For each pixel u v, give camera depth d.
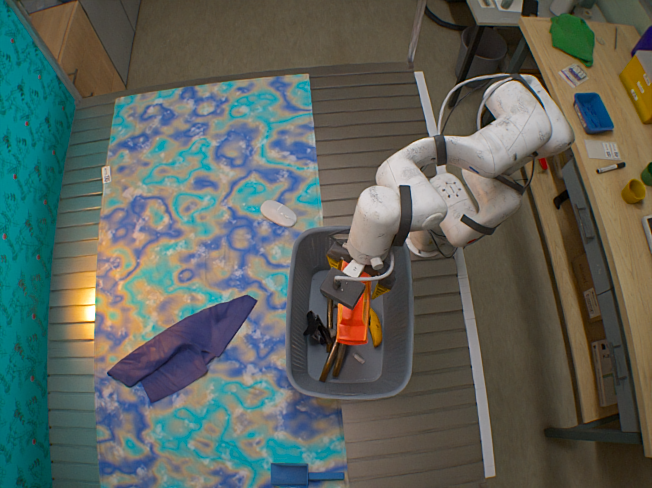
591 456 1.868
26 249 1.148
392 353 1.124
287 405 1.165
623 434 1.293
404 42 2.679
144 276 1.280
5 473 0.878
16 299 1.072
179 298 1.260
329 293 0.784
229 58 2.633
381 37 2.691
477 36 1.949
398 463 1.114
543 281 2.172
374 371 1.191
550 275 2.182
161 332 1.207
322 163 1.404
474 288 2.162
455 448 1.124
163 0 2.840
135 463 1.101
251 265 1.294
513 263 2.204
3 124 1.040
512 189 0.947
